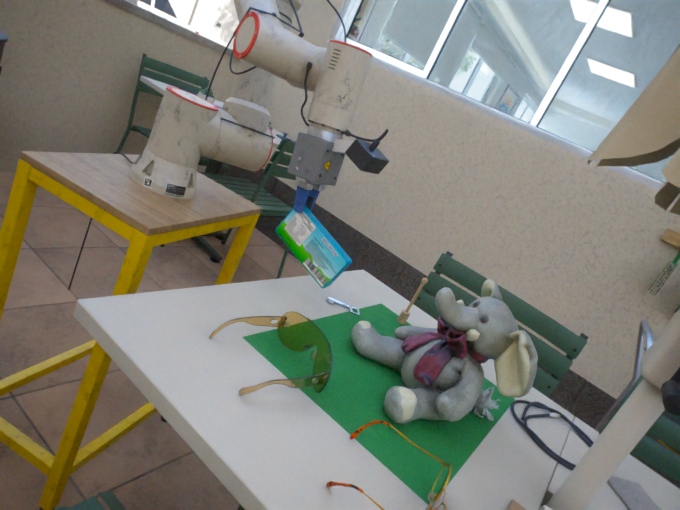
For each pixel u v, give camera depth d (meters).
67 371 1.537
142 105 2.995
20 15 2.284
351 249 3.144
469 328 0.735
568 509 0.657
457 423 0.767
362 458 0.590
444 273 1.503
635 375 1.926
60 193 0.944
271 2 0.884
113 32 2.640
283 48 0.844
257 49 0.823
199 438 0.511
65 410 1.403
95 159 1.094
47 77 2.510
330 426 0.618
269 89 1.160
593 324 2.443
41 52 2.430
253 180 3.557
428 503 0.571
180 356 0.610
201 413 0.538
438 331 0.807
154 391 0.547
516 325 0.748
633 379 1.931
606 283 2.408
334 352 0.795
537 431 0.868
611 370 2.407
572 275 2.486
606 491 0.785
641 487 0.841
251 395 0.604
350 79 0.826
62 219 2.397
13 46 2.327
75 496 1.191
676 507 0.844
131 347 0.584
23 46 2.358
